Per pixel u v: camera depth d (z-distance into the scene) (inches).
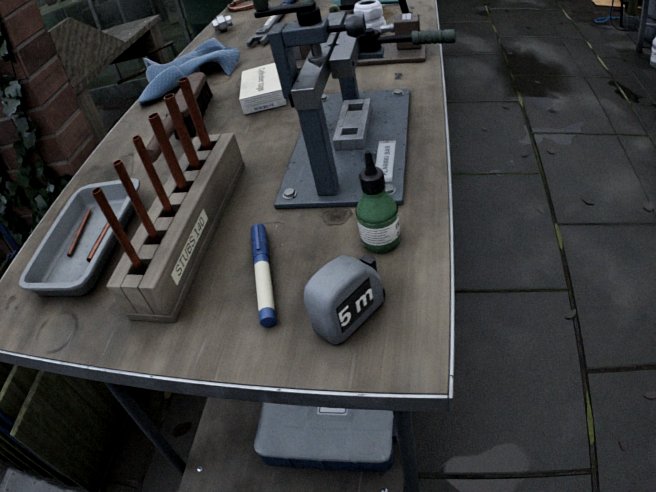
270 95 30.03
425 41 22.00
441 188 22.15
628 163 71.65
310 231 21.66
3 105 37.39
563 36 110.79
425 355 16.19
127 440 53.04
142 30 55.05
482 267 62.48
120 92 127.19
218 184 23.19
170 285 18.92
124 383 18.46
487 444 45.71
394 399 15.42
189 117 29.52
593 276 57.56
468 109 90.56
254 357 17.42
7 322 21.11
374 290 17.09
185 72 36.44
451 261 18.97
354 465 33.92
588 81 92.45
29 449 39.19
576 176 71.64
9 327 20.82
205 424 40.22
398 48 33.15
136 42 60.29
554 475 41.66
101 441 49.71
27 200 46.12
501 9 129.73
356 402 15.94
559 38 110.09
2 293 22.82
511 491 41.57
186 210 20.79
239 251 21.59
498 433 46.29
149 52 56.78
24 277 21.47
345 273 15.95
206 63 37.28
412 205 21.67
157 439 34.27
